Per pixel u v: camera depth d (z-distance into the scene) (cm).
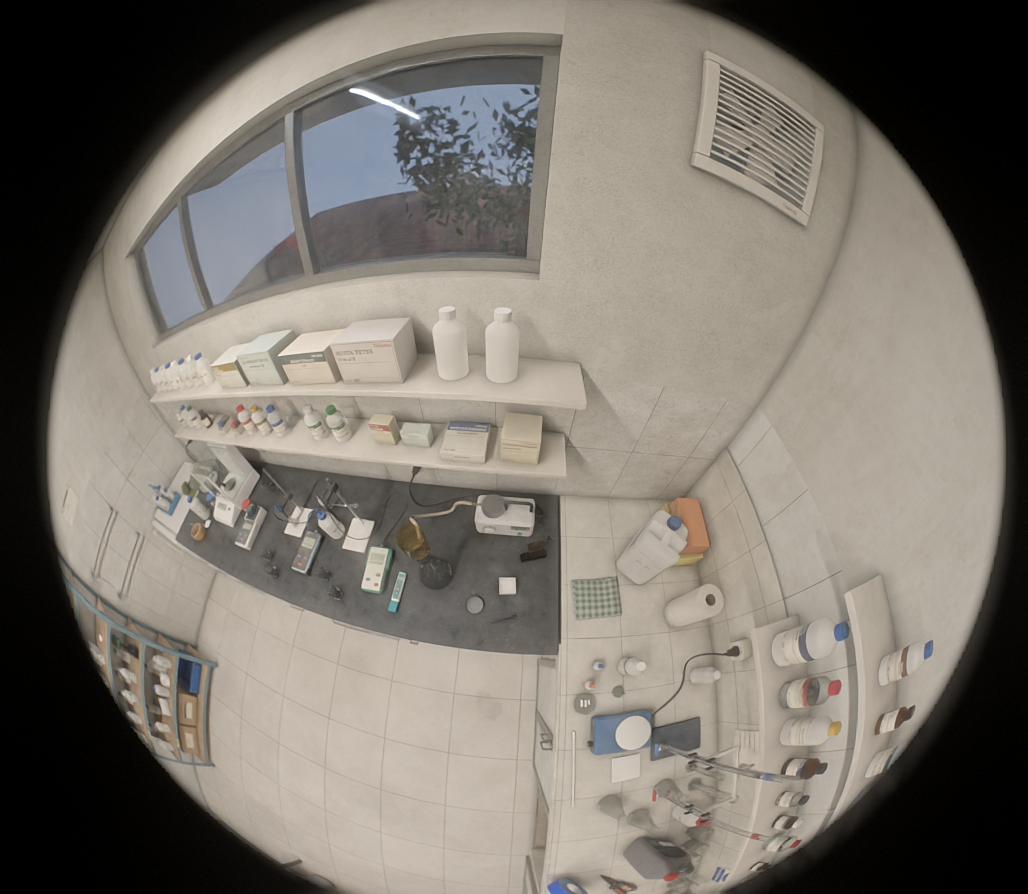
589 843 30.2
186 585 101.6
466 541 105.3
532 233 52.9
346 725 99.5
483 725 115.2
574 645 82.0
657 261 49.5
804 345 53.8
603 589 94.9
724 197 34.6
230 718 66.5
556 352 70.4
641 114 24.9
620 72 17.5
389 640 142.8
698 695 66.9
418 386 61.2
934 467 14.8
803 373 55.6
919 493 18.6
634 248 48.2
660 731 58.9
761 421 74.9
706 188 34.3
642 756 54.1
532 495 121.4
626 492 119.1
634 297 57.0
